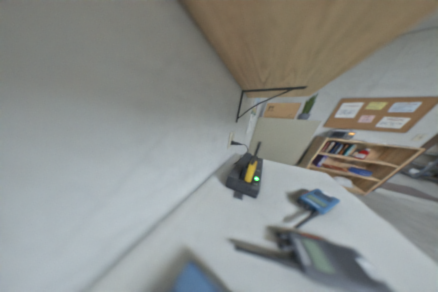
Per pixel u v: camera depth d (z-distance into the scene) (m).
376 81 1.122
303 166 1.614
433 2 0.091
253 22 0.123
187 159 0.217
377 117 1.202
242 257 0.157
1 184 0.060
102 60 0.078
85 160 0.086
